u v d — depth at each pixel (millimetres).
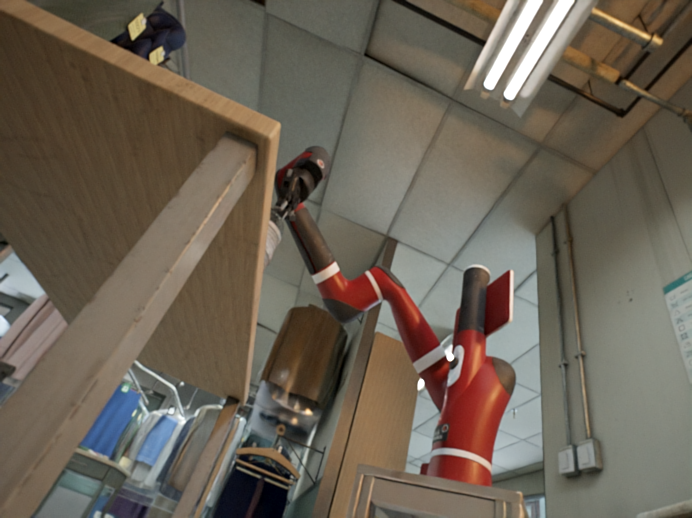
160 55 1062
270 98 2576
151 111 395
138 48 996
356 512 686
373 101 2388
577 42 1880
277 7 2141
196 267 594
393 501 667
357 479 717
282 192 893
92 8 939
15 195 591
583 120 2134
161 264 290
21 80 416
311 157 995
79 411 231
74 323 251
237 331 719
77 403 229
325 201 3107
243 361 818
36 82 412
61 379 232
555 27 1481
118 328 257
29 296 6753
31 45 379
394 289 1192
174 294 311
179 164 440
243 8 2214
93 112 419
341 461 2272
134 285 275
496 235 2887
